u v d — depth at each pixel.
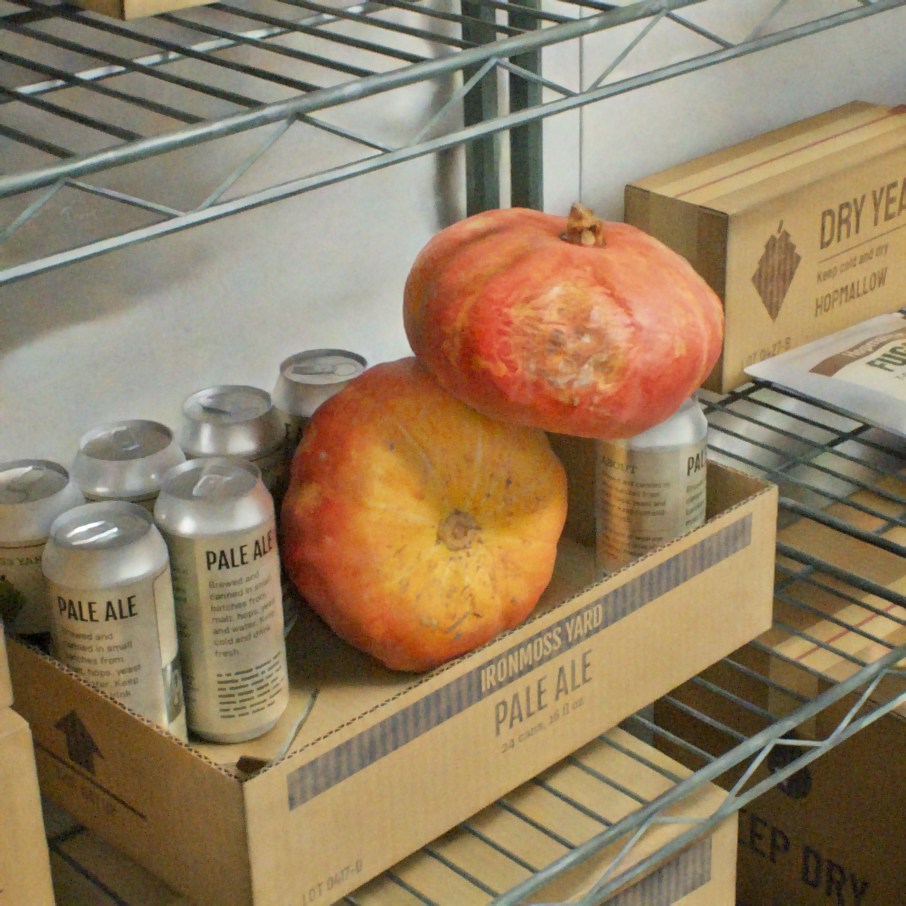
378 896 1.195
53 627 1.057
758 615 1.228
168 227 0.736
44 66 0.815
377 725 1.000
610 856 1.222
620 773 1.298
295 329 1.412
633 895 1.228
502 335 1.064
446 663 1.211
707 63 0.915
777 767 1.597
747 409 1.818
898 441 2.013
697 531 1.153
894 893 1.537
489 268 1.081
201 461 1.119
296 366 1.233
